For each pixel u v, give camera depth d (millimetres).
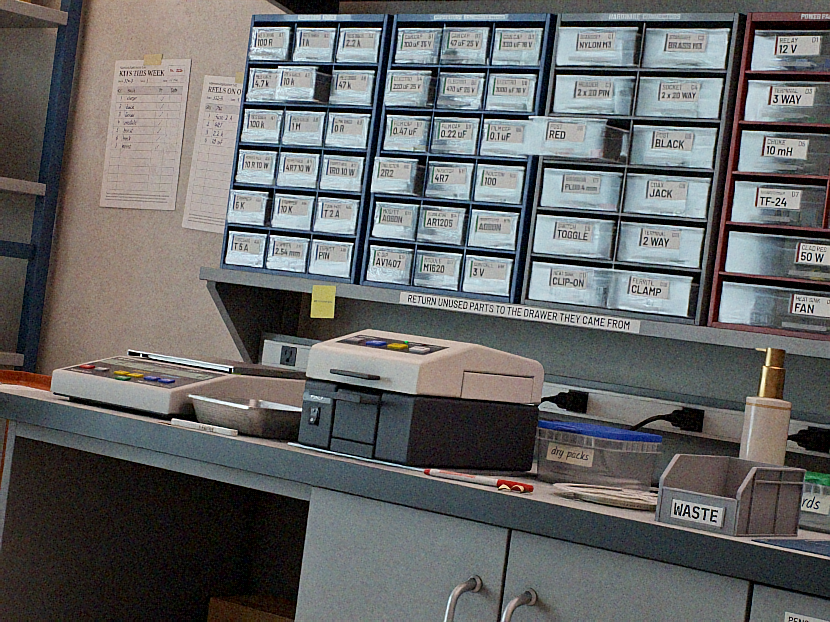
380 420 2558
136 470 3246
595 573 2298
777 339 2588
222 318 3370
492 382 2625
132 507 3247
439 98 3035
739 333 2626
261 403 2909
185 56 3739
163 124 3762
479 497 2381
